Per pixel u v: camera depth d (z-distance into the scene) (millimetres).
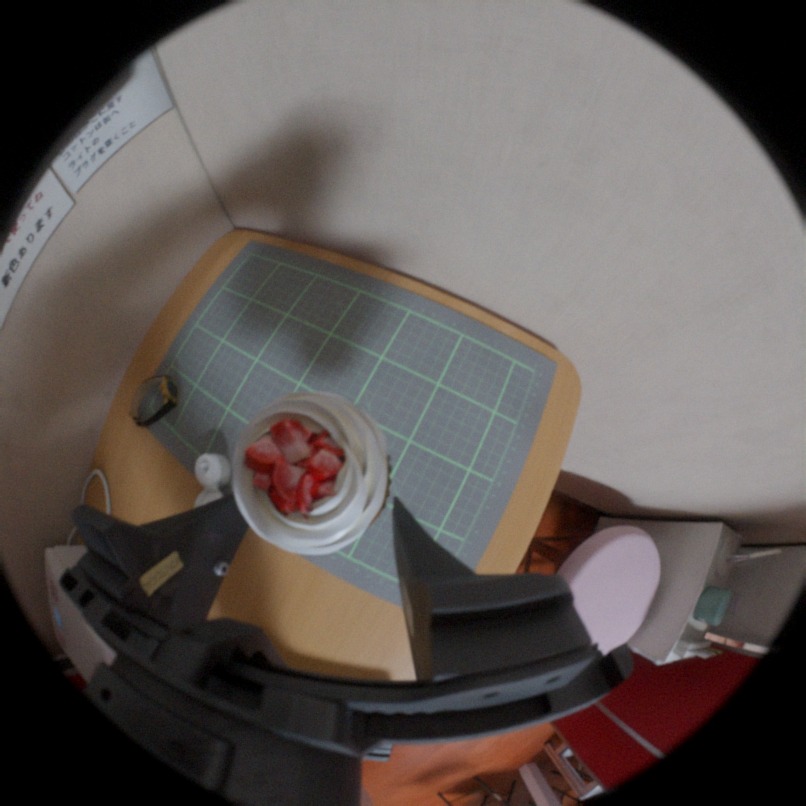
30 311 74
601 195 110
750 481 190
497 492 209
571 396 234
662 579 409
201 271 266
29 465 96
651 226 104
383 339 240
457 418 224
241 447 100
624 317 181
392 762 510
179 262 258
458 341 241
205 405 221
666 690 216
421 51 66
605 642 357
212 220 269
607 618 375
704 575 286
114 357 217
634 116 52
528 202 145
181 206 210
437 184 164
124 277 187
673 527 469
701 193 60
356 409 115
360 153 157
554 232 155
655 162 67
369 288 254
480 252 209
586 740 292
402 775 466
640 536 427
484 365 236
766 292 60
